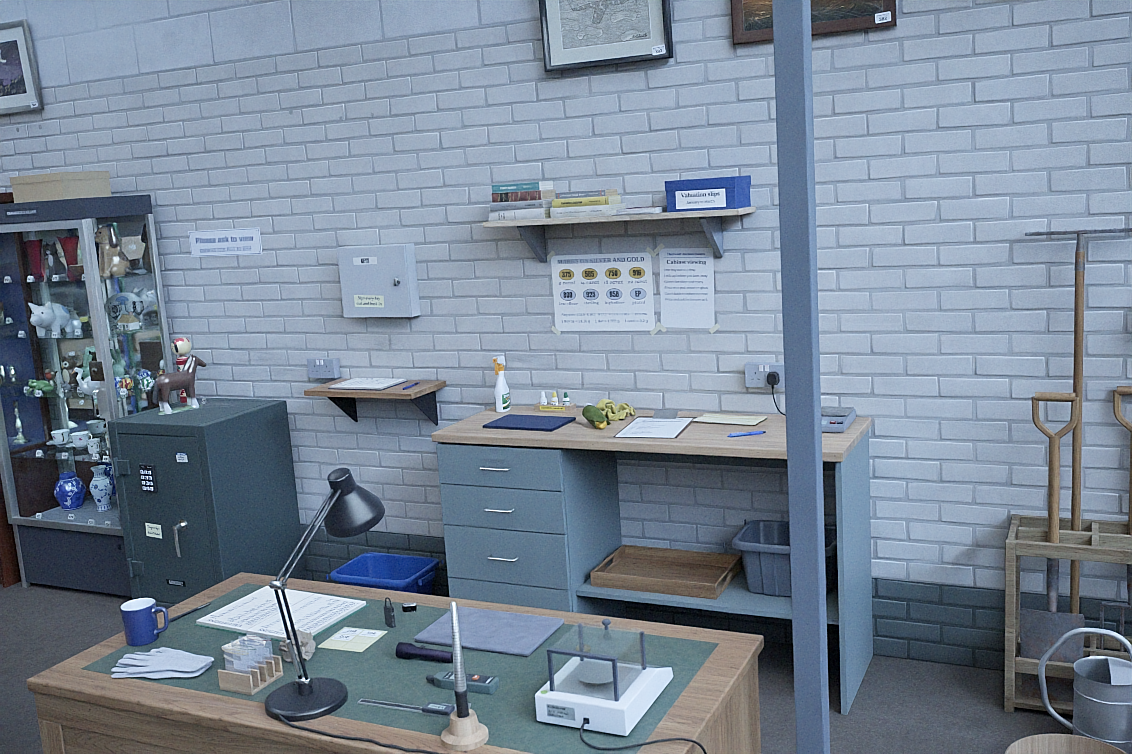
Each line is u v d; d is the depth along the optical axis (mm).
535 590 4022
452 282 4516
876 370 3837
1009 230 3569
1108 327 3497
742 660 2345
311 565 5132
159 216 5134
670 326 4134
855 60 3675
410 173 4501
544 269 4319
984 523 3776
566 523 3934
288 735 2168
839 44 3686
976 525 3791
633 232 4132
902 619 3966
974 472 3758
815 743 2318
